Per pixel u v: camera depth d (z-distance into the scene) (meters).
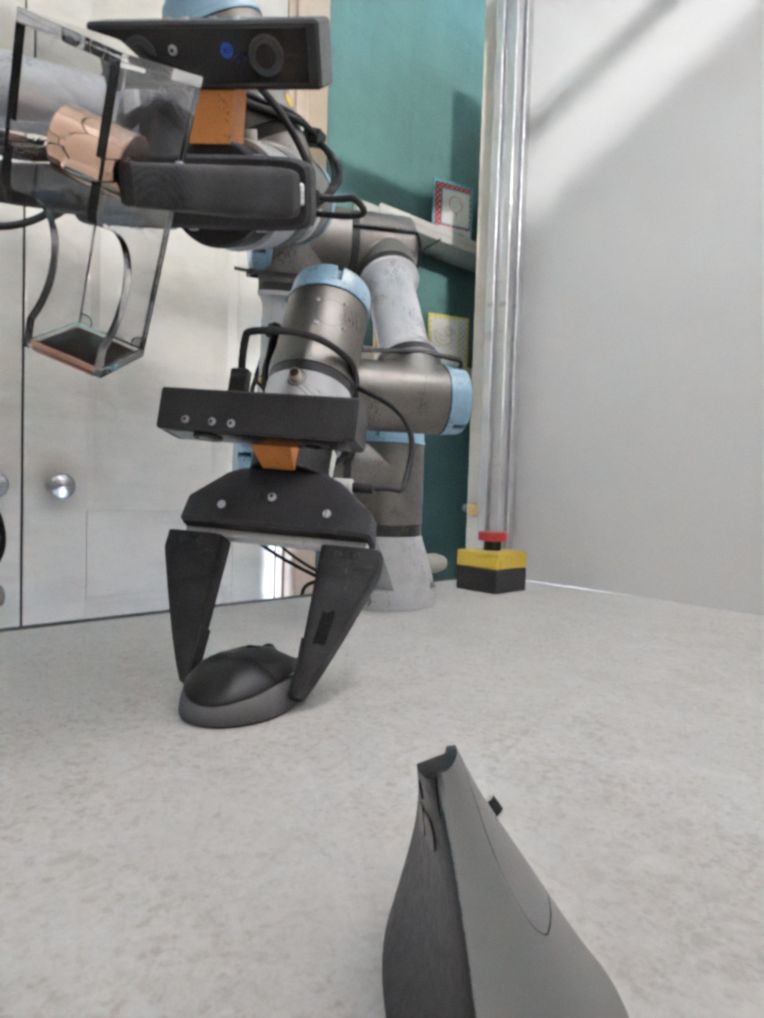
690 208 0.863
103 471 1.130
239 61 0.353
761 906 0.234
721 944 0.213
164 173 0.258
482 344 1.134
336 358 0.485
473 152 1.699
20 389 1.033
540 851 0.265
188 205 0.270
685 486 0.870
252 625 0.659
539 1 1.018
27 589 1.054
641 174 0.908
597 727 0.406
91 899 0.226
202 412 0.410
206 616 0.444
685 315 0.869
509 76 1.009
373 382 0.586
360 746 0.365
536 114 1.023
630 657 0.580
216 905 0.225
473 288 1.726
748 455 0.817
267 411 0.403
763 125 0.803
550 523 1.011
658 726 0.411
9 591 1.037
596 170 0.954
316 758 0.347
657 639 0.654
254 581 1.332
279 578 1.372
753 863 0.261
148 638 0.593
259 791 0.308
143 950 0.202
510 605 0.817
